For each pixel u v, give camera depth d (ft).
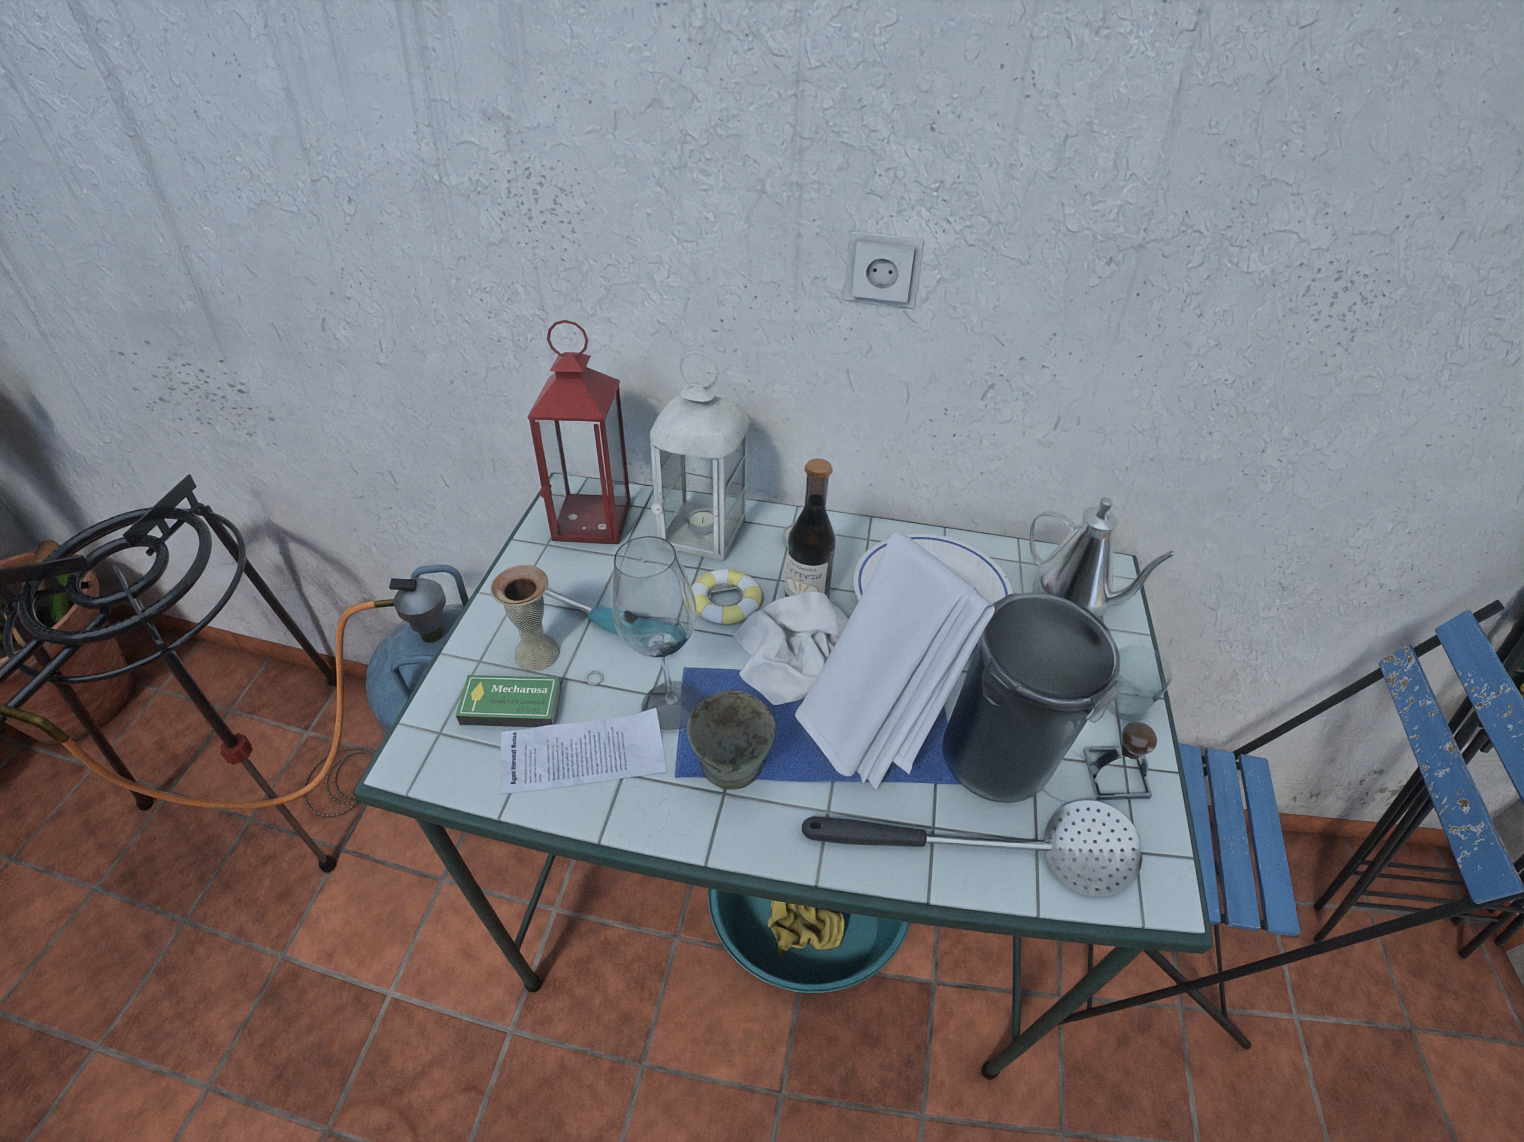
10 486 5.126
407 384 3.792
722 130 2.739
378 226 3.218
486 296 3.381
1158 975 4.274
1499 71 2.067
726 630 3.125
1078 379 3.144
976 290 2.982
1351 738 4.271
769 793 2.575
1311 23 2.104
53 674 3.169
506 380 3.674
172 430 4.345
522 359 3.579
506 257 3.235
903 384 3.324
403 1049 3.822
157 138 3.057
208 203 3.250
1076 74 2.377
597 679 2.910
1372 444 3.021
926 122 2.593
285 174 3.101
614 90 2.694
